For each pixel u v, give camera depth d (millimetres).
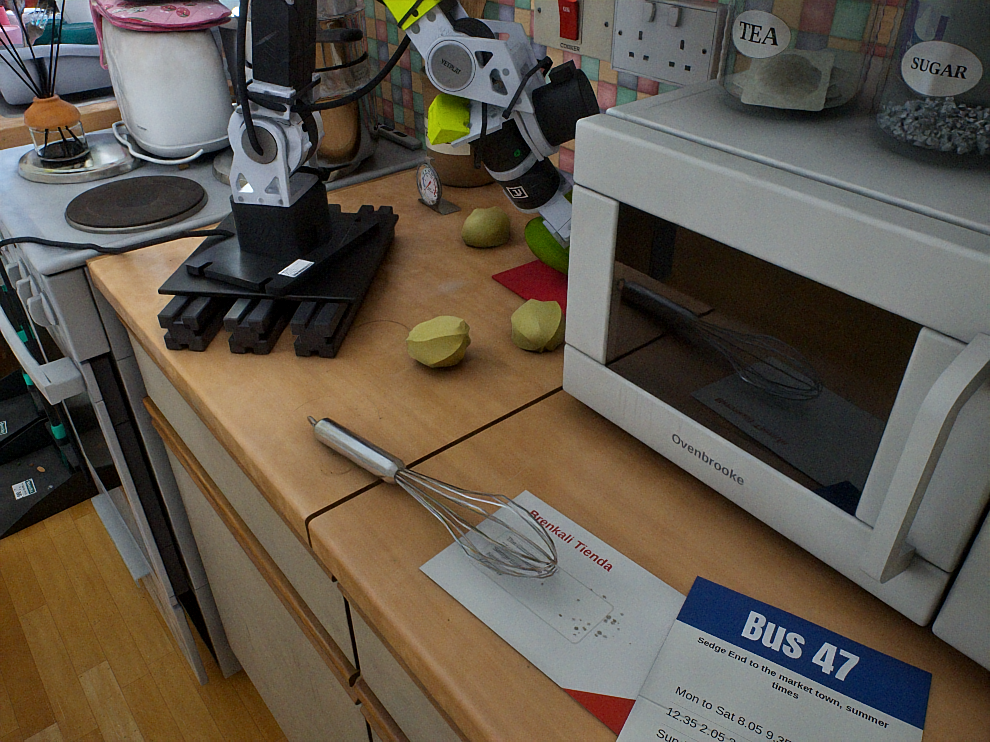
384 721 685
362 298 856
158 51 1135
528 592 530
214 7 1170
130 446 1129
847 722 452
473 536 572
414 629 508
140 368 1047
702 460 584
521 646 495
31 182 1177
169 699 1454
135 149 1244
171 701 1451
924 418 382
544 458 644
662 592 529
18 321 2010
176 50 1144
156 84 1150
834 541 513
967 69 431
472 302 856
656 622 509
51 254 969
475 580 539
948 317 400
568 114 689
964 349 386
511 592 530
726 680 473
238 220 817
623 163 536
